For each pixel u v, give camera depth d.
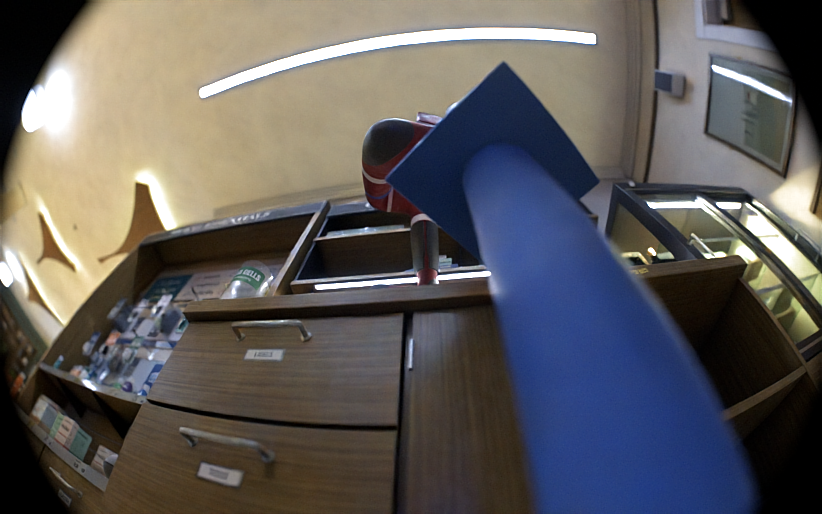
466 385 0.417
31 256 3.063
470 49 1.914
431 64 1.993
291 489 0.312
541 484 0.123
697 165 1.462
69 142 2.058
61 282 3.391
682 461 0.078
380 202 1.058
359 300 0.559
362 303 0.553
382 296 0.561
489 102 0.389
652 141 1.897
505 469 0.313
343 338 0.516
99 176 2.373
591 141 2.252
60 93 1.669
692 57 1.183
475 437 0.353
